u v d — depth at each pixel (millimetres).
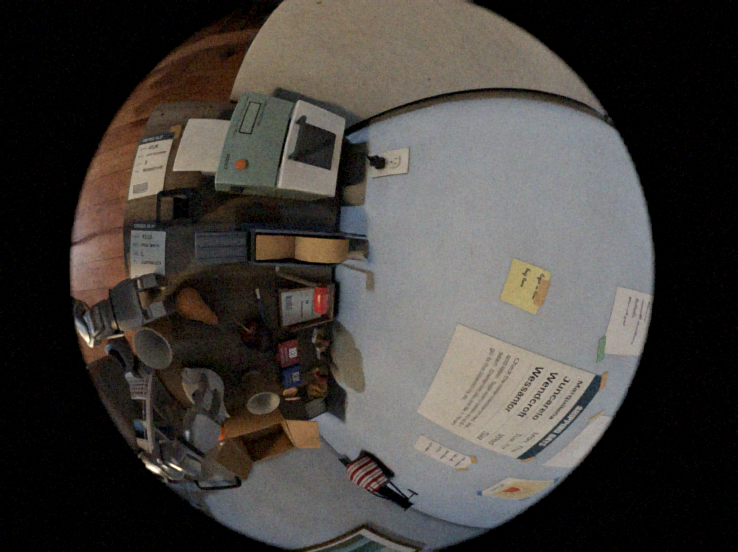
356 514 304
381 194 425
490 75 118
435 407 340
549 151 140
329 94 277
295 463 658
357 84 241
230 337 372
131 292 116
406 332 403
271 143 248
